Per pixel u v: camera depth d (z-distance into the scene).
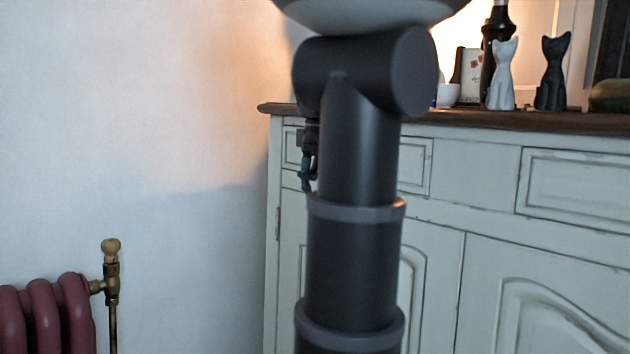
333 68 0.465
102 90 0.968
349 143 0.463
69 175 0.946
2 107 0.847
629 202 0.528
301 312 0.526
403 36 0.420
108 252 0.897
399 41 0.419
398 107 0.436
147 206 1.077
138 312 1.099
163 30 1.044
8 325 0.746
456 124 0.669
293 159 0.961
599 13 0.870
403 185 0.762
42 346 0.783
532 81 0.969
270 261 1.047
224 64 1.170
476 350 0.688
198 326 1.229
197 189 1.166
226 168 1.220
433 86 0.472
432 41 0.458
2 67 0.839
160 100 1.063
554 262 0.597
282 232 1.006
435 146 0.714
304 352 0.504
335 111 0.467
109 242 0.897
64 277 0.851
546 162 0.595
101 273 1.022
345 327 0.482
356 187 0.468
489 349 0.672
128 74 1.002
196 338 1.230
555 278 0.597
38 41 0.873
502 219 0.644
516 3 0.981
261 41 1.242
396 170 0.490
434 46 0.462
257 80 1.251
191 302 1.202
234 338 1.324
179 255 1.157
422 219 0.741
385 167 0.472
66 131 0.930
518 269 0.632
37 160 0.900
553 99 0.633
